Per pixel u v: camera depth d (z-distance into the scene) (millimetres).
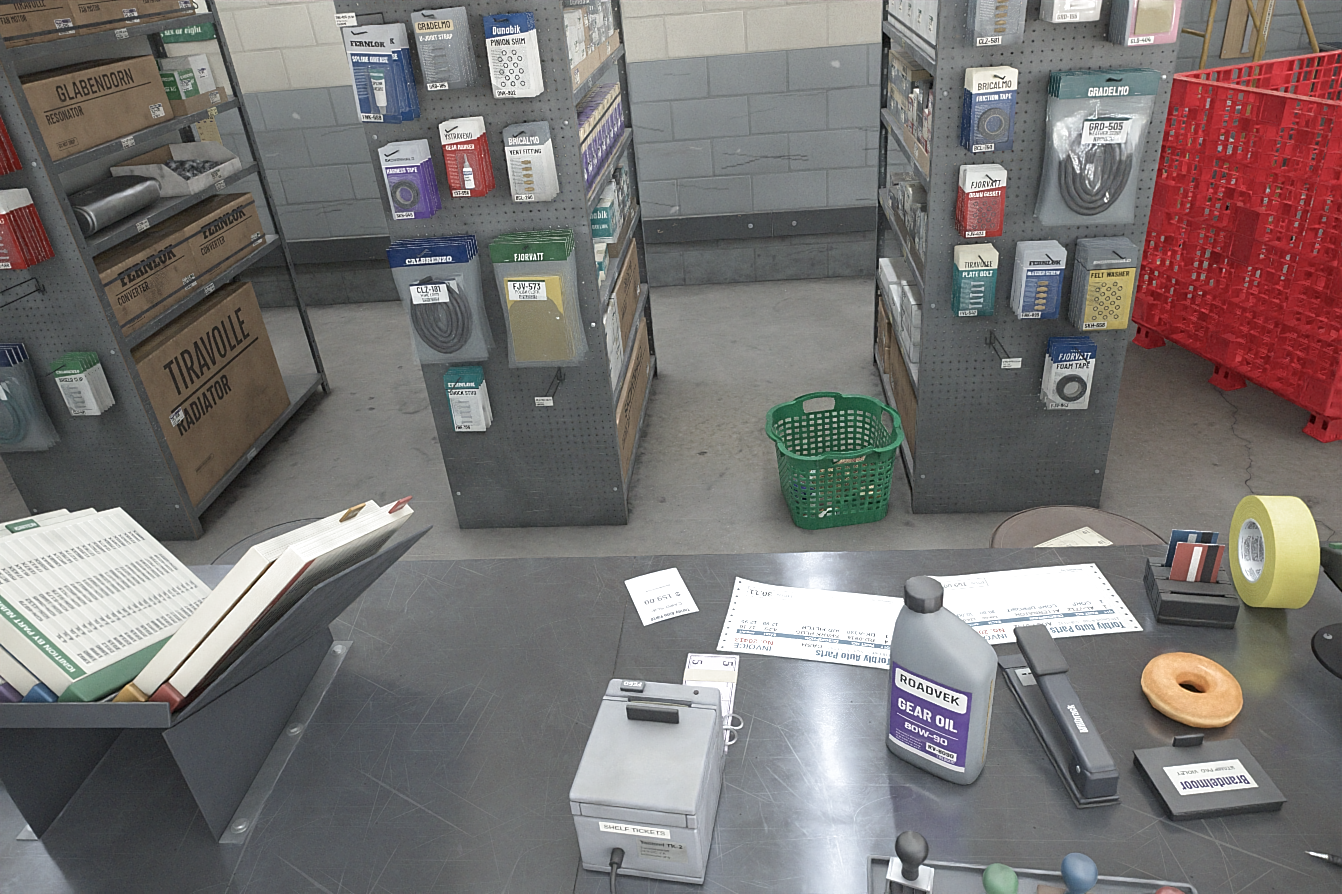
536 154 2518
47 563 1070
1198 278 3717
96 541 1159
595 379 2958
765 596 1287
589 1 3096
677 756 910
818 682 1138
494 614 1305
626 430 3364
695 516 3244
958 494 3091
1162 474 3226
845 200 4991
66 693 956
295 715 1160
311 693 1192
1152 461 3303
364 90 2439
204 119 3738
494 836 982
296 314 5434
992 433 2967
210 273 3544
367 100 2453
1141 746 1013
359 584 1134
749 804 990
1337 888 855
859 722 1077
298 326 5254
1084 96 2331
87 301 2926
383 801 1035
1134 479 3214
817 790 999
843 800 985
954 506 3116
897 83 3336
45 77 2844
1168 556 1207
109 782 1093
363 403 4285
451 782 1050
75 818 1051
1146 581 1233
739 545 3072
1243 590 1198
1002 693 1097
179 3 3418
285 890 947
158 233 3368
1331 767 969
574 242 2736
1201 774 955
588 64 2858
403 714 1150
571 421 3043
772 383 4108
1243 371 3550
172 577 1207
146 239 3306
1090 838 921
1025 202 2597
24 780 1008
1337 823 913
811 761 1033
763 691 1132
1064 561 1301
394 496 3534
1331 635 1127
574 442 3082
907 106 3148
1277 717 1032
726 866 928
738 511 3248
